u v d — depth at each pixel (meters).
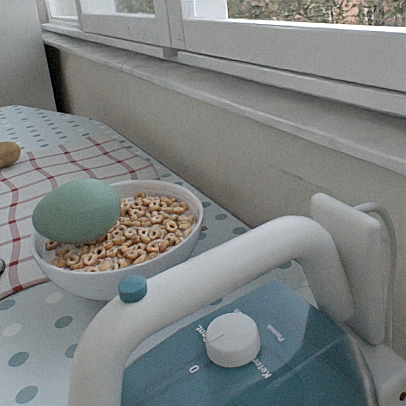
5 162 0.779
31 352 0.382
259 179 0.634
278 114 0.490
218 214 0.569
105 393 0.231
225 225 0.542
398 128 0.415
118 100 1.127
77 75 1.452
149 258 0.410
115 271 0.377
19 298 0.451
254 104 0.536
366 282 0.308
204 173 0.785
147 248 0.424
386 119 0.441
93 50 1.138
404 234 0.430
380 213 0.345
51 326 0.409
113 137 0.897
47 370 0.362
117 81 1.102
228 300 0.418
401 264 0.441
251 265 0.269
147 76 0.778
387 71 0.405
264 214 0.642
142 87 0.960
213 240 0.514
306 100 0.530
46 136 0.949
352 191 0.479
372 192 0.454
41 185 0.709
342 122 0.445
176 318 0.248
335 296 0.313
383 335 0.318
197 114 0.760
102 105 1.267
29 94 1.550
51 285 0.466
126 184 0.532
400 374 0.297
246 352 0.272
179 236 0.446
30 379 0.355
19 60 1.519
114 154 0.804
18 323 0.417
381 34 0.403
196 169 0.810
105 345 0.230
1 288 0.467
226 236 0.519
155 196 0.528
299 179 0.554
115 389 0.235
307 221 0.299
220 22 0.633
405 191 0.418
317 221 0.340
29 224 0.593
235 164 0.684
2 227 0.593
